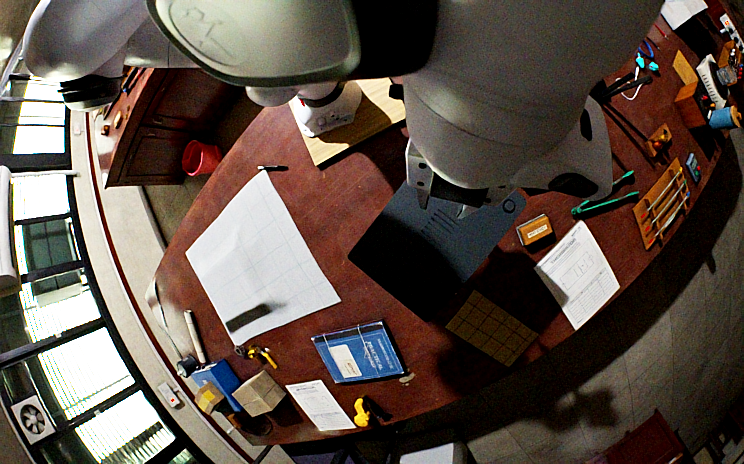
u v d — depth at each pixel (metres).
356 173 0.739
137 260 2.004
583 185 0.099
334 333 0.804
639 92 0.404
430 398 0.759
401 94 0.130
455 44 0.054
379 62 0.057
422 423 1.756
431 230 0.429
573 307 0.578
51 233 1.329
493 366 0.679
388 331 0.772
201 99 1.560
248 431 1.149
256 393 0.862
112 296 1.564
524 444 1.479
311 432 0.968
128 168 1.490
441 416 1.695
